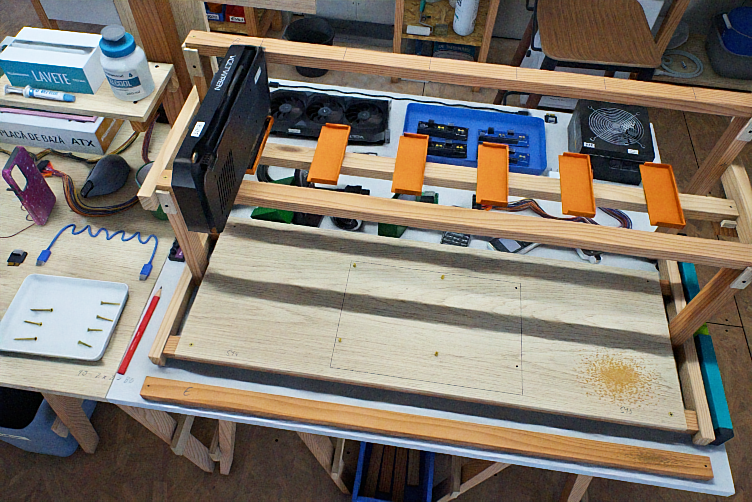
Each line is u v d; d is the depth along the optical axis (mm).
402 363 915
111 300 1019
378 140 1271
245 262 1021
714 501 1616
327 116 1273
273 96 1305
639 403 889
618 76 2331
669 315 1021
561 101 2468
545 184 868
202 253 988
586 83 821
